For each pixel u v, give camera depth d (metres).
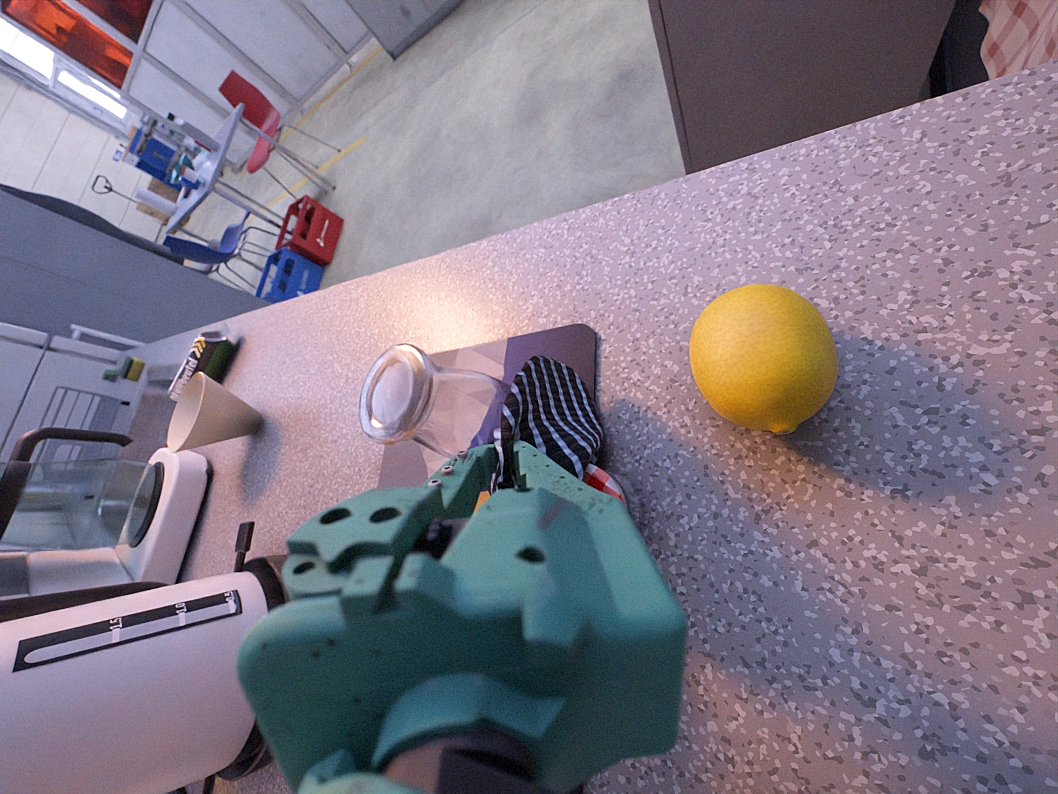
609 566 0.060
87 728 0.217
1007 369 0.133
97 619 0.250
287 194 3.846
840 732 0.134
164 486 0.520
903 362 0.150
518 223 1.676
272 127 2.999
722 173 0.215
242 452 0.507
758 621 0.155
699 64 0.669
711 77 0.686
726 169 0.214
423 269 0.368
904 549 0.136
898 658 0.131
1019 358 0.133
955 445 0.136
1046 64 0.148
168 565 0.500
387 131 2.789
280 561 0.353
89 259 1.830
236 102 2.905
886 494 0.143
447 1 2.637
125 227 8.740
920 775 0.122
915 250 0.157
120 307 1.922
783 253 0.185
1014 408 0.130
